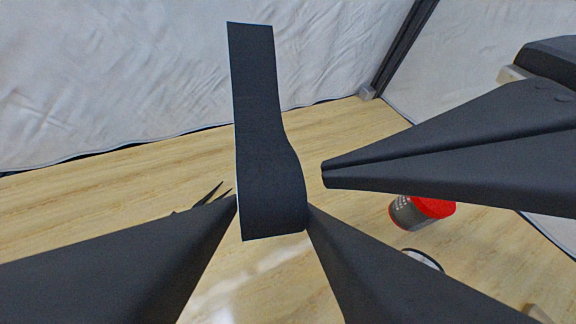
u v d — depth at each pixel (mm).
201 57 375
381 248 60
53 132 356
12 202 339
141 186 390
